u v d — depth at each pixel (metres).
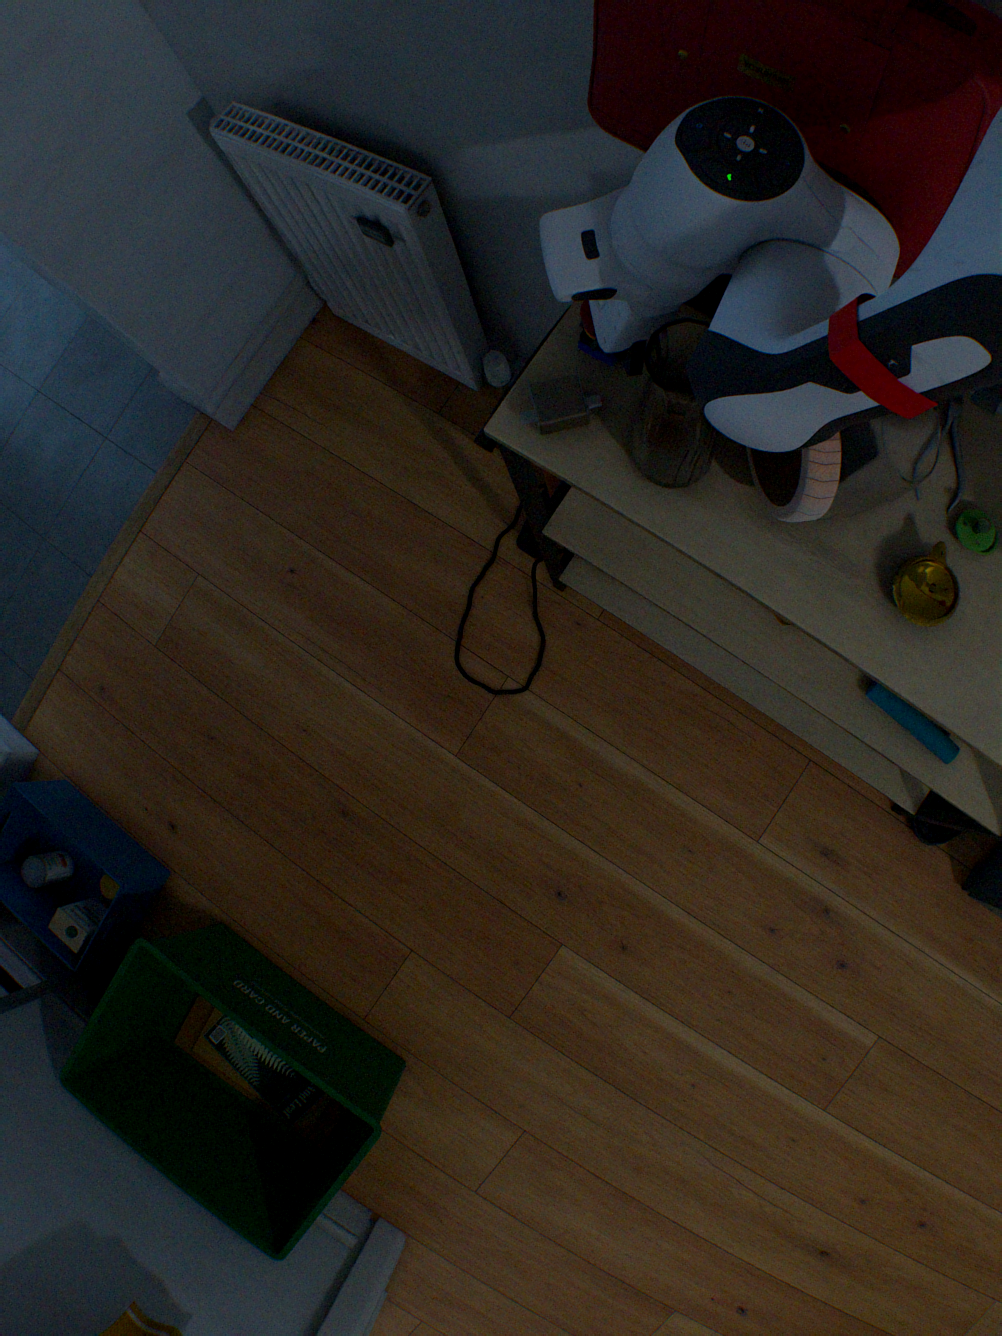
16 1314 0.873
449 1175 1.592
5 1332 0.831
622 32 0.449
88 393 1.865
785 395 0.420
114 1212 1.197
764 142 0.374
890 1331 1.421
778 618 1.106
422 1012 1.630
